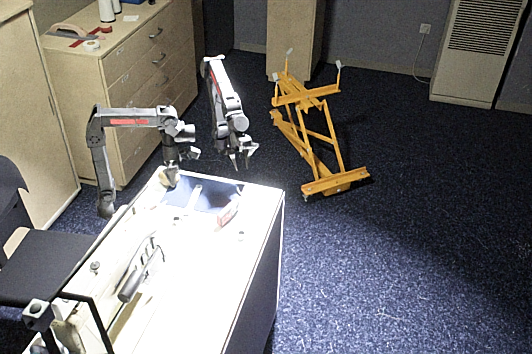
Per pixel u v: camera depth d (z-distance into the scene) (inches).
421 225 119.15
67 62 104.70
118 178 122.33
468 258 111.29
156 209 75.41
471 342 94.47
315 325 96.34
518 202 126.90
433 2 164.01
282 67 168.81
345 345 93.12
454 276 107.07
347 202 124.83
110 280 51.32
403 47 175.74
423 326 96.93
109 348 32.23
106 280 50.69
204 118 153.41
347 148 143.25
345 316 98.18
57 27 108.02
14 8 90.14
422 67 178.31
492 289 104.62
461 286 104.95
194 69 153.22
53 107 106.74
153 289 63.48
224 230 72.32
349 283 104.67
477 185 131.80
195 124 150.61
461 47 153.49
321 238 114.72
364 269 107.81
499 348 93.65
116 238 54.62
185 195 78.08
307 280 104.95
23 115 98.11
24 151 100.32
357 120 155.29
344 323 96.90
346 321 97.27
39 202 108.02
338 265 108.47
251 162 136.59
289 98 126.32
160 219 73.70
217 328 59.47
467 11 146.72
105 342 31.85
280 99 125.20
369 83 174.68
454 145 146.16
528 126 155.69
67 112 113.42
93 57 102.13
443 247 113.70
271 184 129.44
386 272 107.35
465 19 148.22
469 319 98.54
